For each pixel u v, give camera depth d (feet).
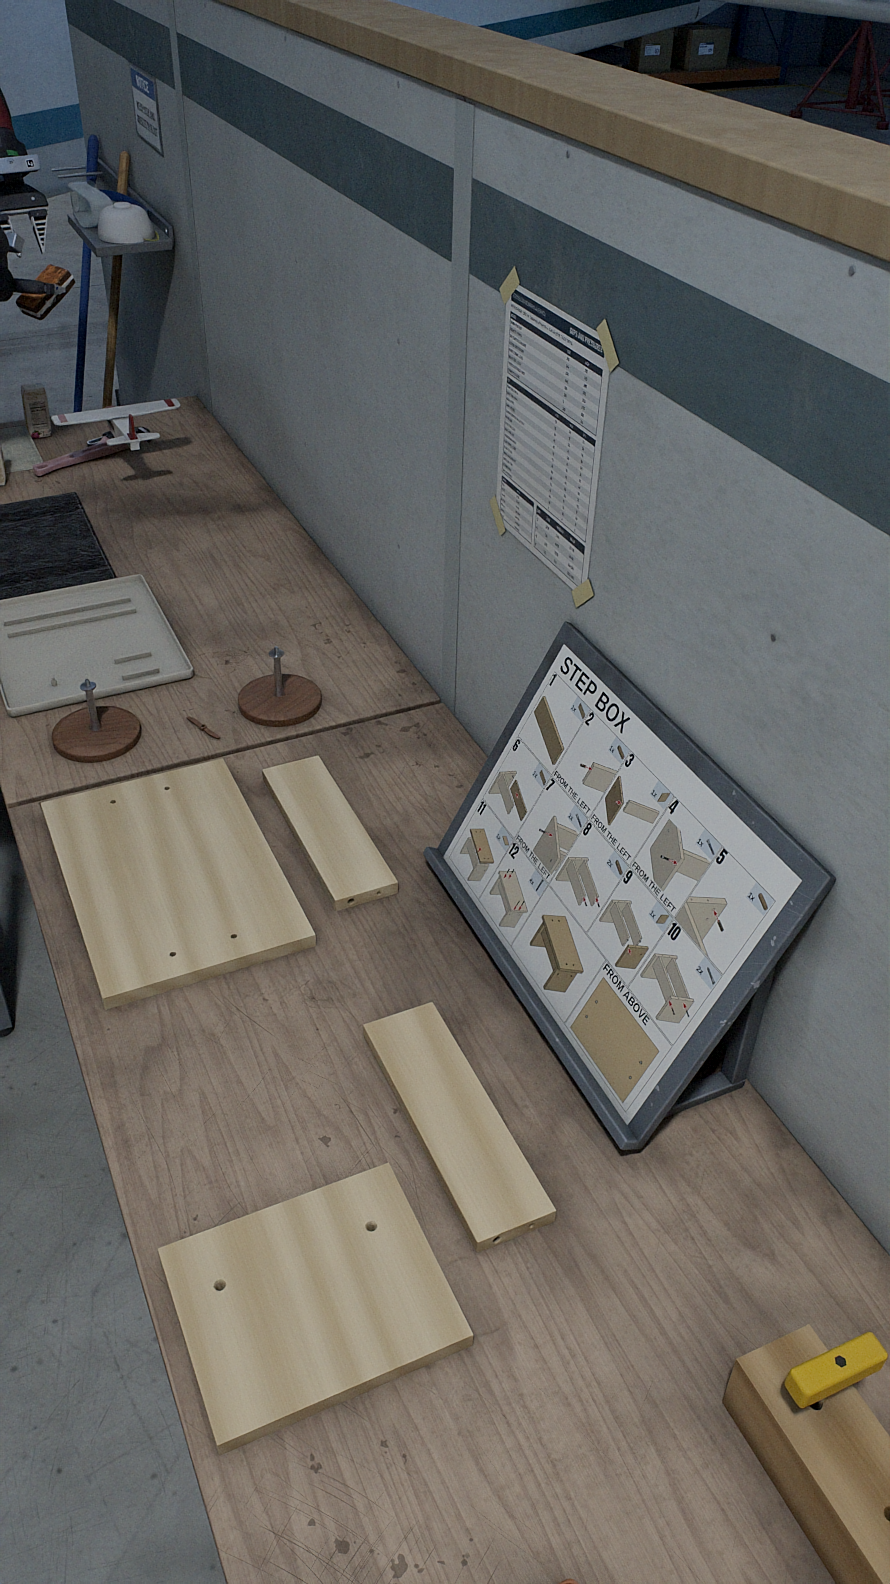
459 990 4.456
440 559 5.532
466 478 5.071
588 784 4.279
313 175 5.822
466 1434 3.230
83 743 5.521
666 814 3.965
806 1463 2.966
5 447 8.209
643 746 4.096
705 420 3.499
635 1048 3.909
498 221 4.312
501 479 4.768
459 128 4.401
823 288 2.953
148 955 4.491
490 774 4.723
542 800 4.458
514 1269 3.601
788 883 3.545
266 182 6.466
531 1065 4.192
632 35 15.397
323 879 4.828
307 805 5.186
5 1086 7.635
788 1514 3.088
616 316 3.783
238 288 7.394
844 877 3.422
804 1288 3.566
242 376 7.776
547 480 4.431
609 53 15.447
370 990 4.451
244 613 6.546
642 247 3.578
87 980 4.470
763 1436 3.130
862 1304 3.530
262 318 7.099
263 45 6.021
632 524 3.988
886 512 2.938
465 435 4.980
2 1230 6.859
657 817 3.994
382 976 4.505
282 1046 4.242
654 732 4.069
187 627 6.425
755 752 3.667
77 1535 5.648
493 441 4.762
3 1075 7.701
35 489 7.712
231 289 7.535
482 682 5.430
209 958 4.484
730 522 3.509
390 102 4.876
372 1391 3.315
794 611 3.343
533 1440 3.221
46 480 7.819
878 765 3.182
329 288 5.992
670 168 3.353
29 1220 6.910
